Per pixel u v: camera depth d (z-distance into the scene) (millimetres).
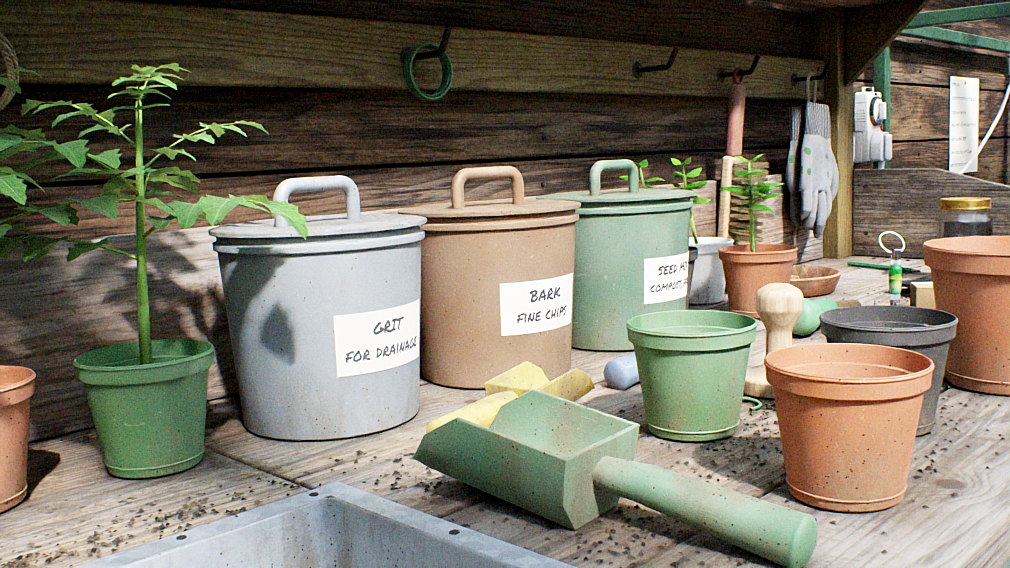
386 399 700
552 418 573
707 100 1398
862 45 1550
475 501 558
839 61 1565
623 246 923
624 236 921
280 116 886
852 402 490
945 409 696
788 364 566
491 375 812
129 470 612
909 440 506
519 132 1117
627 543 486
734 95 1327
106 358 658
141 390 598
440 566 498
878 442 495
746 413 712
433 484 587
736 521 454
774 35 1528
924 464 581
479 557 477
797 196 1490
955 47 2112
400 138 990
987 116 2296
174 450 618
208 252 805
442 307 814
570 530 507
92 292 735
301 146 905
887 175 1581
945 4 2052
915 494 533
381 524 533
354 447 671
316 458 649
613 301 935
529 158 1219
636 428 536
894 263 1059
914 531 482
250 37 817
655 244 929
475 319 803
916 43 1950
